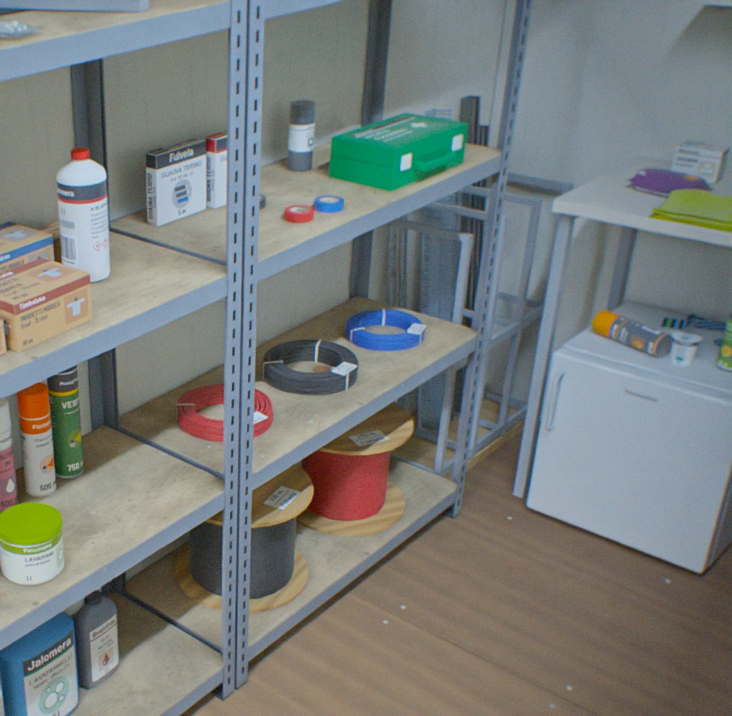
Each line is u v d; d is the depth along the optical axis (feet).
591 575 9.604
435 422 11.767
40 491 7.504
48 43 5.179
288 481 8.888
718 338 9.743
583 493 9.952
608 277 10.870
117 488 7.573
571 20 10.223
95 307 6.363
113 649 8.132
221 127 8.258
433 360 9.110
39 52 5.158
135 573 9.345
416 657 8.769
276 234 7.321
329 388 8.628
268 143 8.720
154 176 7.397
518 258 11.463
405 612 9.255
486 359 10.588
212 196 7.818
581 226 10.870
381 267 10.571
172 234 7.398
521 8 8.325
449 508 10.531
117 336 6.194
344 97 9.241
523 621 9.105
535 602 9.312
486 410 11.991
